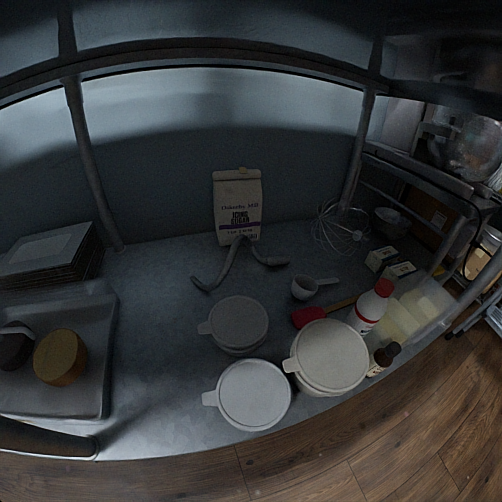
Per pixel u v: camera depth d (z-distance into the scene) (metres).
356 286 0.602
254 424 0.253
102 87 0.463
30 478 0.215
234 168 0.804
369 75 0.475
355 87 0.619
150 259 0.662
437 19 0.109
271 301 0.552
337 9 0.163
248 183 0.646
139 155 0.651
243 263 0.670
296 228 0.854
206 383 0.369
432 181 0.572
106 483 0.297
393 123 0.735
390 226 0.920
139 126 0.589
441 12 0.094
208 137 0.695
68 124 0.485
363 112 0.633
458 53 0.155
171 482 0.345
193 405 0.330
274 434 0.484
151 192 0.753
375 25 0.178
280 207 0.995
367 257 0.673
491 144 0.375
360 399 0.557
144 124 0.591
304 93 0.677
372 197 1.150
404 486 0.299
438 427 0.419
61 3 0.089
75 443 0.185
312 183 0.961
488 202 0.529
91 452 0.208
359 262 0.695
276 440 0.469
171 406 0.322
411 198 1.101
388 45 0.230
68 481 0.261
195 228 0.922
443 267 0.837
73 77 0.313
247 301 0.450
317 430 0.488
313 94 0.687
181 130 0.648
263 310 0.431
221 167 0.784
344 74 0.494
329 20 0.199
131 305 0.508
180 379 0.370
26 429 0.119
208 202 0.863
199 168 0.759
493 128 0.347
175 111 0.600
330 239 0.802
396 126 0.725
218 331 0.386
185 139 0.673
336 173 0.964
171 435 0.277
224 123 0.679
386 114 0.755
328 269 0.661
